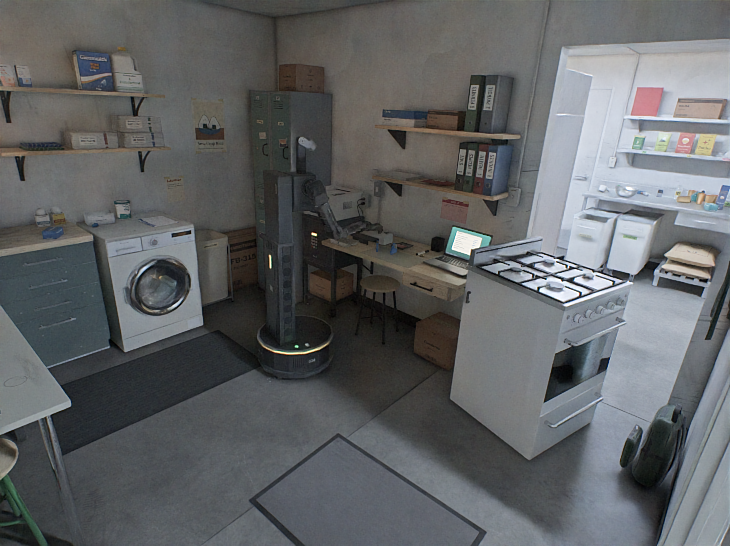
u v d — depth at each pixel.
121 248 2.839
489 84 2.484
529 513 1.992
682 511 1.494
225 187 3.931
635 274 4.773
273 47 3.911
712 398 1.726
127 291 2.919
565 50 2.456
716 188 4.739
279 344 2.794
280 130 3.477
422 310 3.533
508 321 2.246
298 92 3.350
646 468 2.113
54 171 2.935
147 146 3.112
